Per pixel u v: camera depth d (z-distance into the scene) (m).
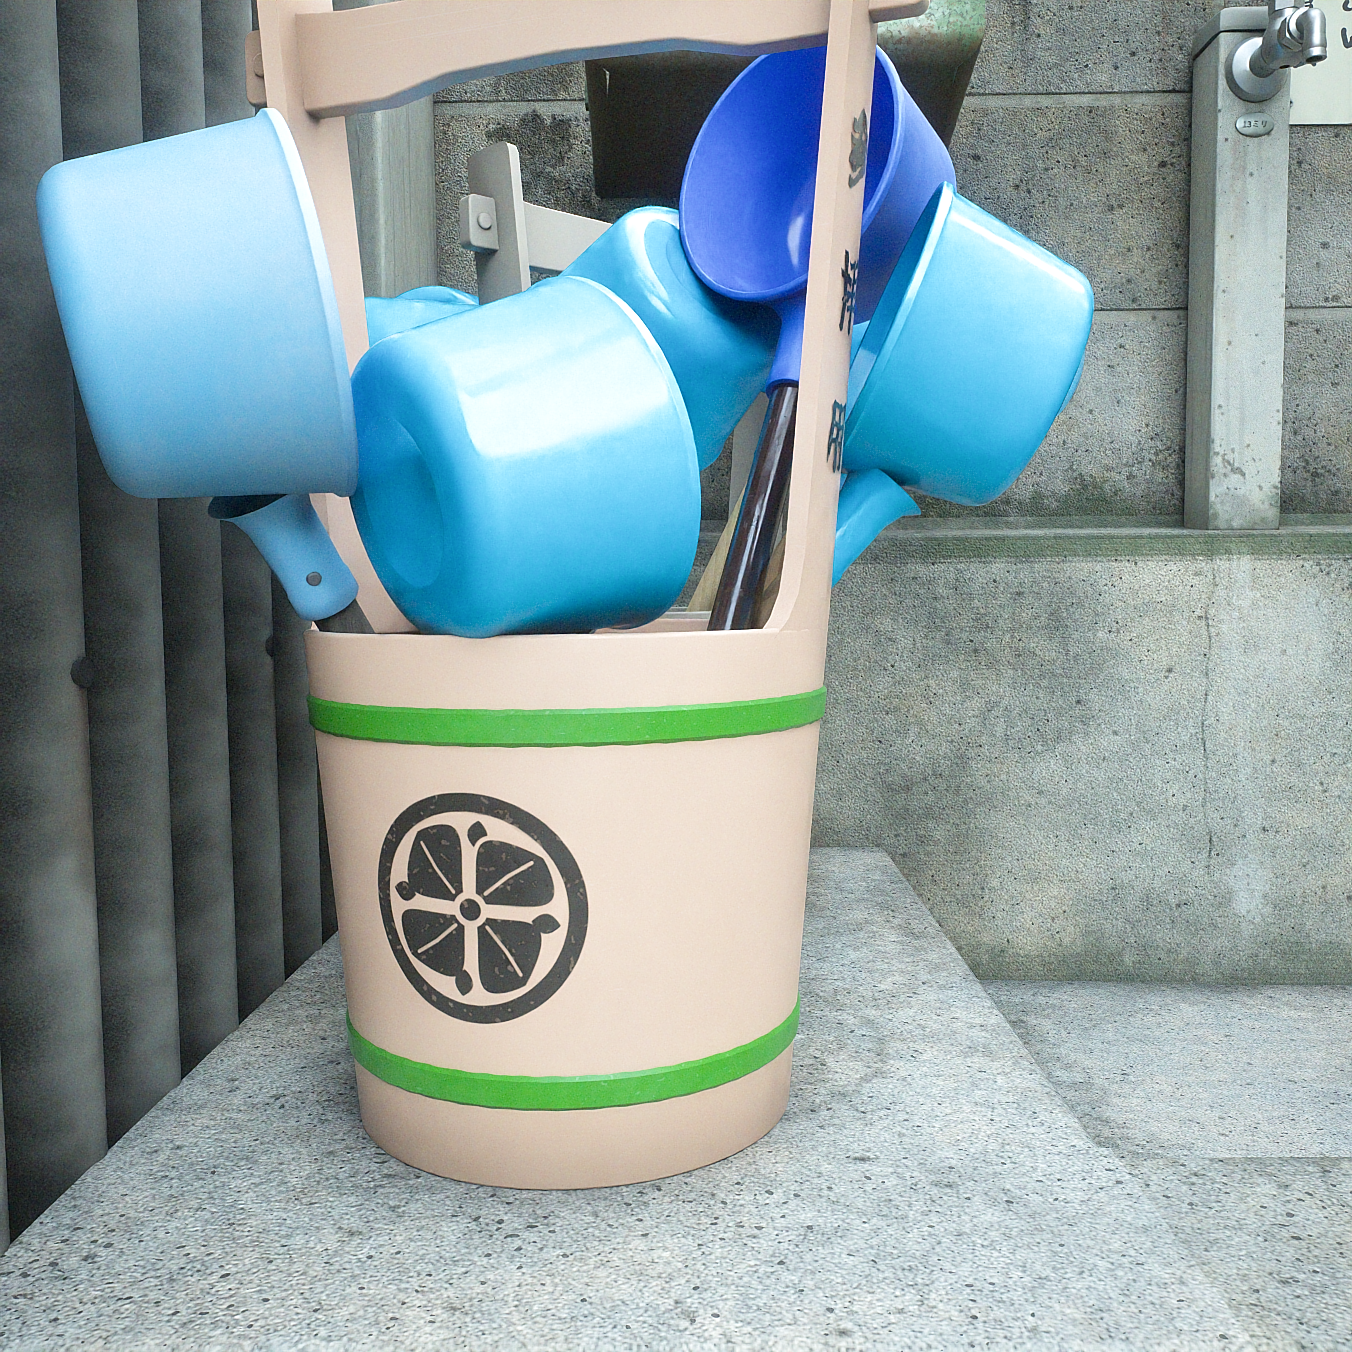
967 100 1.197
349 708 0.490
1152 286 1.206
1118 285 1.206
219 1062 0.628
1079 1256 0.439
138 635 0.572
